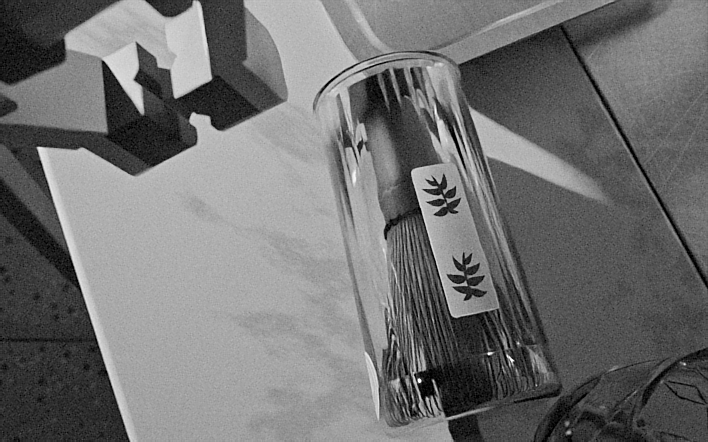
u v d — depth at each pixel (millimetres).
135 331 299
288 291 309
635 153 340
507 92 345
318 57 345
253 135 330
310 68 343
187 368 296
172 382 294
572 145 339
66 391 1219
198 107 142
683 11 367
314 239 317
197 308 304
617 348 309
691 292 319
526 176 332
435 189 261
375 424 293
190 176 322
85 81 145
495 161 334
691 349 311
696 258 325
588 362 307
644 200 332
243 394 294
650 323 314
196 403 292
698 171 338
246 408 292
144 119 141
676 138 343
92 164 321
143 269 308
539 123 341
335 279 312
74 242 310
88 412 1210
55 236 687
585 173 334
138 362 296
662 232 328
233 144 328
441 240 254
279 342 302
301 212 320
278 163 327
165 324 301
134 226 314
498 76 348
